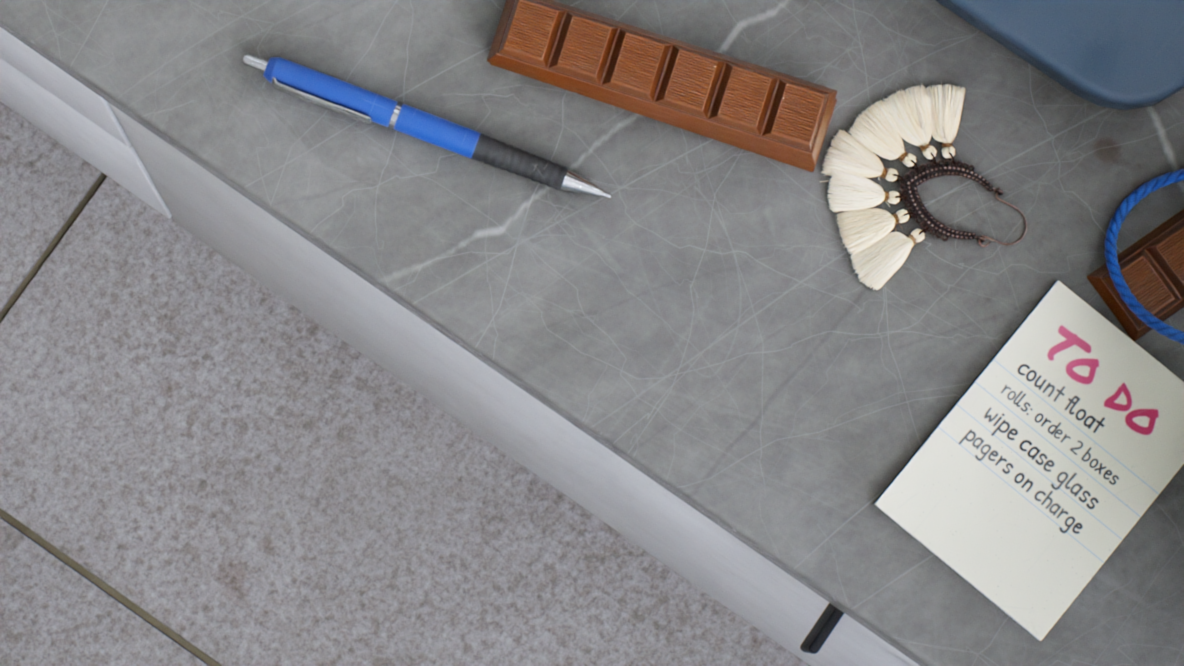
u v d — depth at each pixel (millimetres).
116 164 1842
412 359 1744
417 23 1189
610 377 1169
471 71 1186
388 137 1182
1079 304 1170
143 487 2067
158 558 2060
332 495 2066
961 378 1169
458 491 2067
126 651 2051
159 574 2058
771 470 1164
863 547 1160
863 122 1181
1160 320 1151
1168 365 1170
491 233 1177
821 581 1158
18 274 2087
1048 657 1155
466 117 1183
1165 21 1167
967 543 1156
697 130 1181
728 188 1180
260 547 2061
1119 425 1163
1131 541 1161
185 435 2072
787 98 1165
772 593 1618
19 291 2088
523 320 1172
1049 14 1167
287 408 2074
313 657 2051
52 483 2067
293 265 1675
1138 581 1159
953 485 1160
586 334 1172
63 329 2082
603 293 1174
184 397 2075
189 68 1186
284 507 2065
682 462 1165
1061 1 1168
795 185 1180
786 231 1177
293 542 2062
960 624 1156
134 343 2081
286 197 1179
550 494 2066
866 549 1160
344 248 1176
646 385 1169
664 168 1181
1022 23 1167
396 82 1185
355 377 2077
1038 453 1161
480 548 2061
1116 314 1172
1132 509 1158
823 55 1187
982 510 1158
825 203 1179
